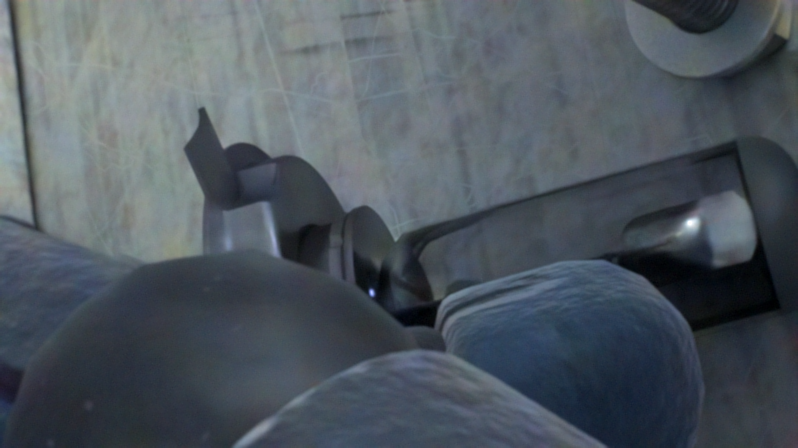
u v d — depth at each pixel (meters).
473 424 0.068
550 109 0.179
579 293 0.110
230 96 0.208
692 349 0.112
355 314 0.076
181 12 0.215
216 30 0.211
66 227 0.223
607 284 0.112
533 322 0.108
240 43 0.208
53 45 0.229
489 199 0.183
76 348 0.074
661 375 0.109
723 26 0.159
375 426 0.067
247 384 0.070
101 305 0.075
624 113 0.174
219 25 0.210
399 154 0.191
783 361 0.160
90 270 0.081
